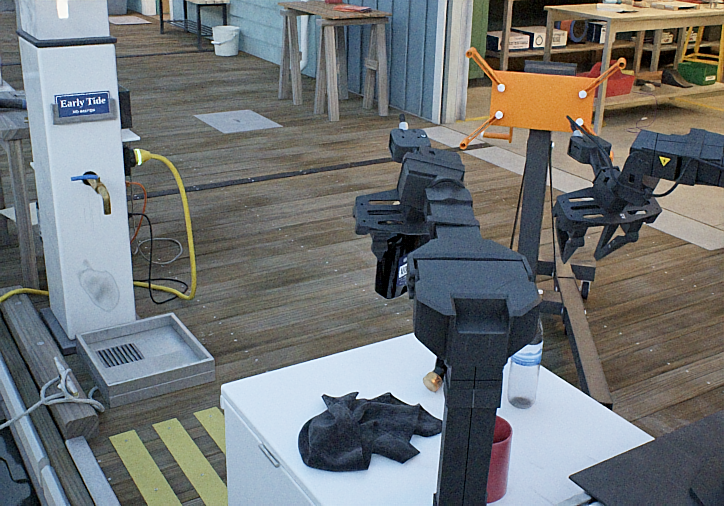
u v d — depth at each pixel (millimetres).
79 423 2324
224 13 8246
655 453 1254
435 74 5672
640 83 6102
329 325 3016
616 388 2680
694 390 2677
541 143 2749
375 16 5659
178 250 3611
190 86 6663
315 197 4303
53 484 2219
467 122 5823
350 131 5516
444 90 5682
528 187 2808
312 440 1287
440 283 691
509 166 4873
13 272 3360
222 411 2498
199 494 2146
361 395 1466
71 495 2141
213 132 5404
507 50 6818
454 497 753
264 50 7835
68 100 2541
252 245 3693
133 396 2522
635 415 2537
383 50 5842
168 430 2397
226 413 1487
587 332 2691
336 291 3277
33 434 2419
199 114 5829
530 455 1320
